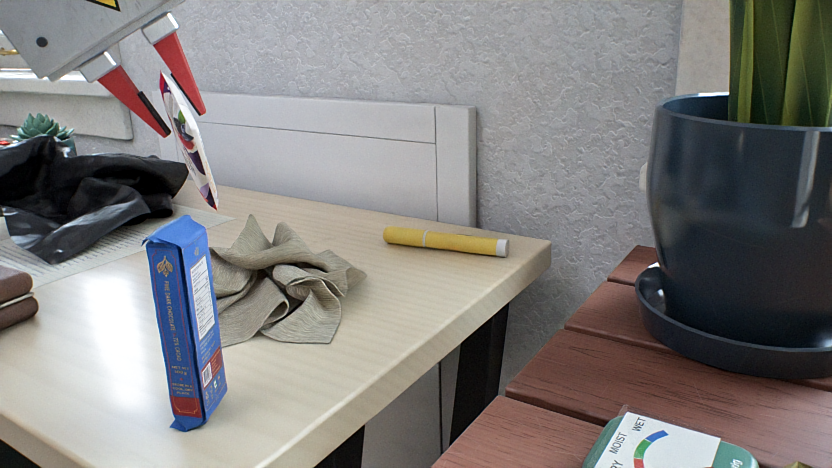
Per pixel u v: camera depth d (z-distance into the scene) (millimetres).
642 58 570
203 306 355
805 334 373
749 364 371
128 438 357
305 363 429
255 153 853
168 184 775
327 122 769
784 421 334
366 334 465
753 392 361
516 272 573
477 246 599
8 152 708
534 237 682
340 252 624
